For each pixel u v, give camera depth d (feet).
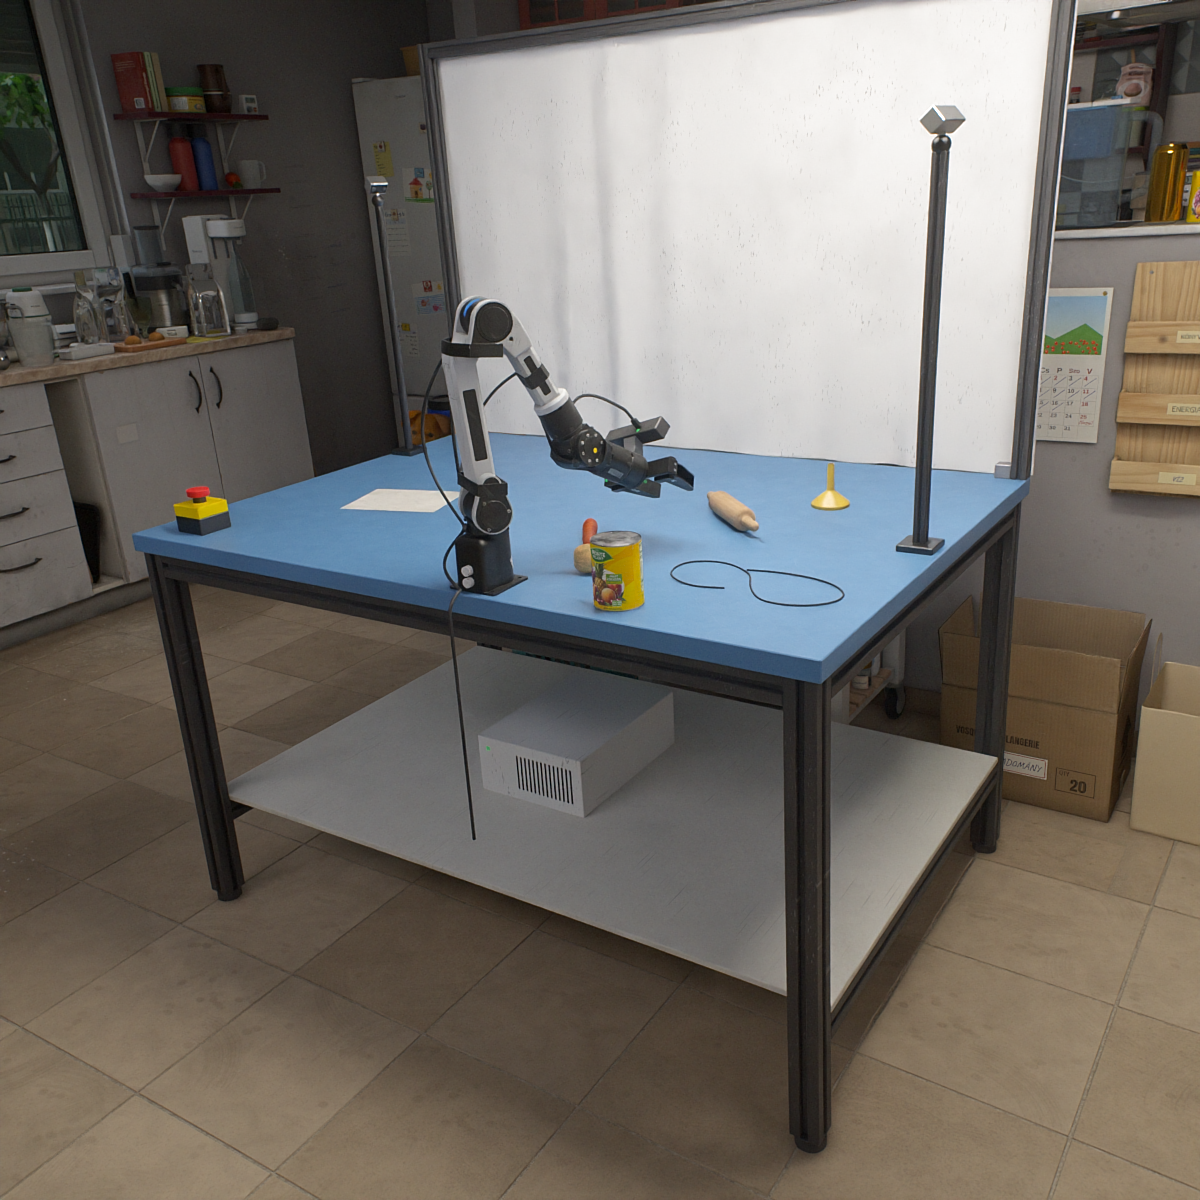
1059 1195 5.560
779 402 8.106
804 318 7.827
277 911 7.967
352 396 18.933
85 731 10.853
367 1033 6.783
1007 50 6.698
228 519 7.250
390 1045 6.678
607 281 8.582
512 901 7.902
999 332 7.179
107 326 14.392
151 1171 5.976
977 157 6.958
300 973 7.330
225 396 14.600
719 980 7.034
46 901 8.290
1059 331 8.595
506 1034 6.702
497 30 16.716
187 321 15.023
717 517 6.890
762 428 8.235
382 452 19.686
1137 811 8.305
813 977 5.440
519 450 8.907
